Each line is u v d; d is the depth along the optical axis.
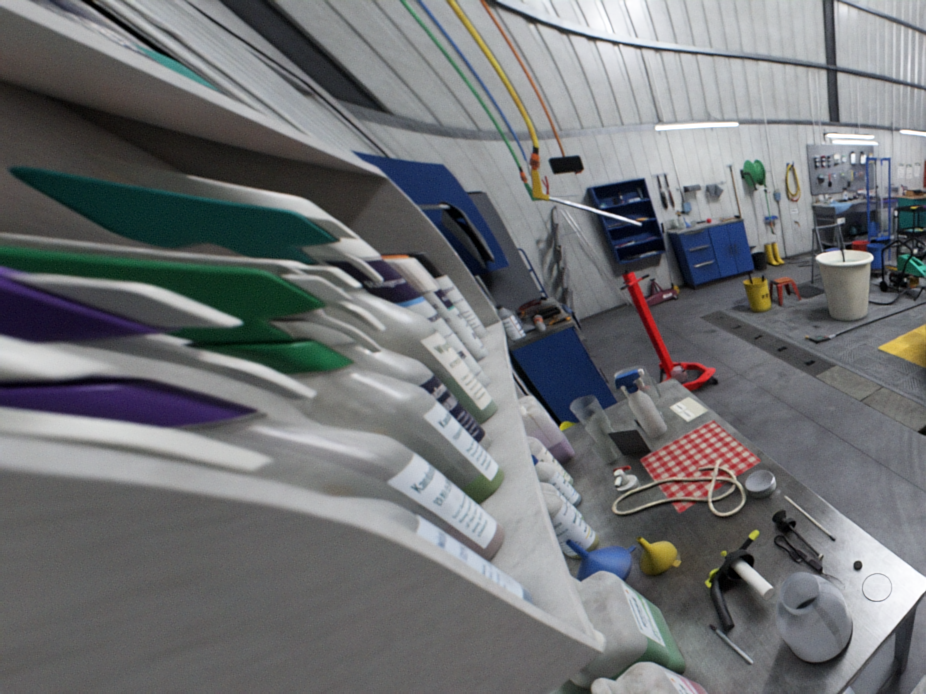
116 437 0.109
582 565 0.673
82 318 0.139
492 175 2.723
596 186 3.362
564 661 0.212
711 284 5.040
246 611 0.100
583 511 0.858
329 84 2.150
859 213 6.880
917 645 1.414
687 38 3.319
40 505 0.080
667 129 3.732
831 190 6.067
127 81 0.285
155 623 0.094
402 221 0.567
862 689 1.123
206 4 1.656
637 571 0.740
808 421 2.523
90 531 0.083
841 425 2.493
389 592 0.120
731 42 3.666
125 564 0.087
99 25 0.361
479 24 2.379
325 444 0.176
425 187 1.291
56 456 0.081
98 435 0.108
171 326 0.151
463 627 0.149
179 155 0.467
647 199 3.870
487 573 0.209
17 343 0.102
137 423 0.149
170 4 1.235
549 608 0.247
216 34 1.329
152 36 0.866
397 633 0.127
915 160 7.222
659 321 4.009
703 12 3.288
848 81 5.202
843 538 0.826
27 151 0.362
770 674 0.602
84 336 0.141
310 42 2.097
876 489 2.053
